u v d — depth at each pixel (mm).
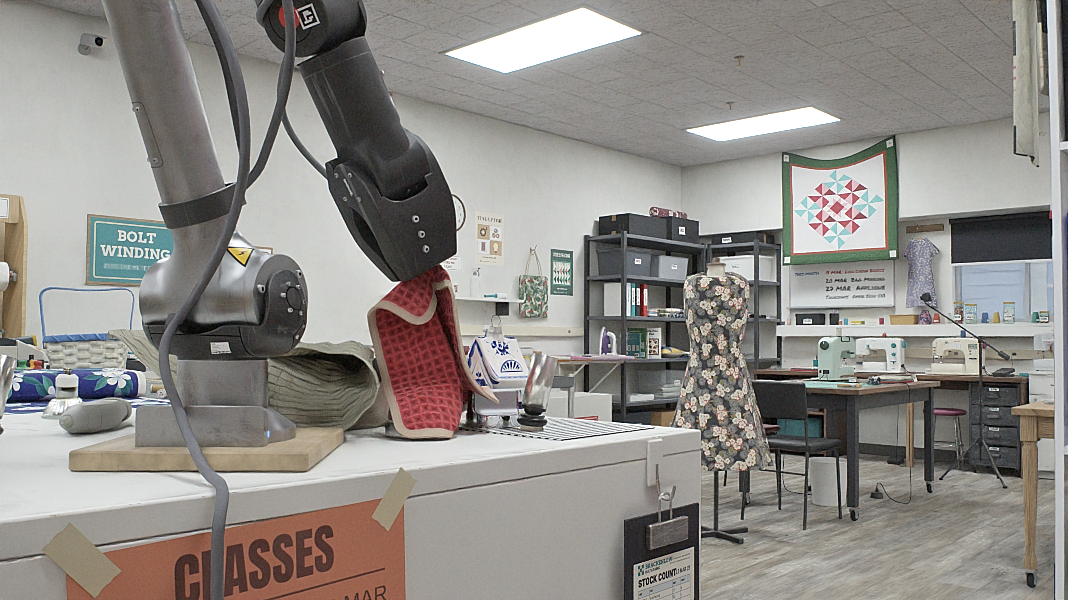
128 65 566
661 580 783
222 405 615
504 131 7173
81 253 4753
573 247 7779
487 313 6994
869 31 4988
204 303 613
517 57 5502
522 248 7302
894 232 7470
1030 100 2159
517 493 671
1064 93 2062
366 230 803
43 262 4610
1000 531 4661
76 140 4742
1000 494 5788
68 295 4700
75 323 4723
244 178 553
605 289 7837
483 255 6972
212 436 591
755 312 8148
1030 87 2162
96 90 4823
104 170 4850
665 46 5296
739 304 4500
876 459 7510
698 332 4546
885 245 7526
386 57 5535
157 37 561
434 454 668
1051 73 2044
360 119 752
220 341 612
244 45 5315
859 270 7942
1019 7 2150
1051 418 3535
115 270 4874
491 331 956
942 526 4796
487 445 727
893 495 5764
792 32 5027
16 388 1491
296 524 530
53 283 4645
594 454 740
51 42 4652
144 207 5012
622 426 874
